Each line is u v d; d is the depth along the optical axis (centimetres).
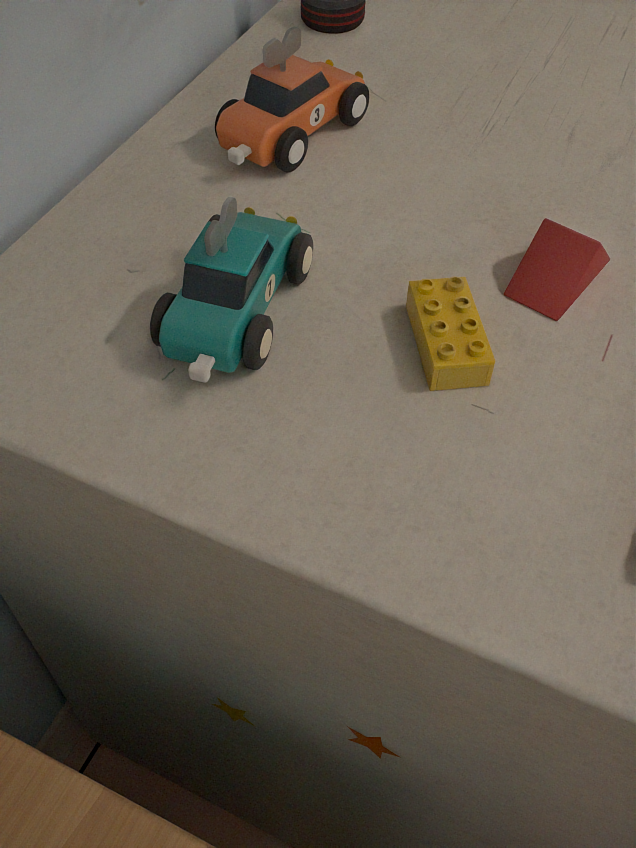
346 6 64.8
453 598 35.8
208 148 56.3
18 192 51.8
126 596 50.1
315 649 42.9
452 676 38.0
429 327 43.2
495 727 40.0
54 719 83.0
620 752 36.0
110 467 39.9
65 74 52.0
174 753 75.6
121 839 42.6
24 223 53.4
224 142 54.1
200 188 53.6
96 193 53.1
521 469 40.1
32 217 53.9
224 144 54.3
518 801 45.8
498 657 34.2
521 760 41.5
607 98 60.9
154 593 47.5
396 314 46.6
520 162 55.8
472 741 42.5
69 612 57.9
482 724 40.4
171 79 62.8
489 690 37.3
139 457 40.2
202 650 51.1
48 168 53.6
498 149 56.7
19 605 62.4
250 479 39.5
